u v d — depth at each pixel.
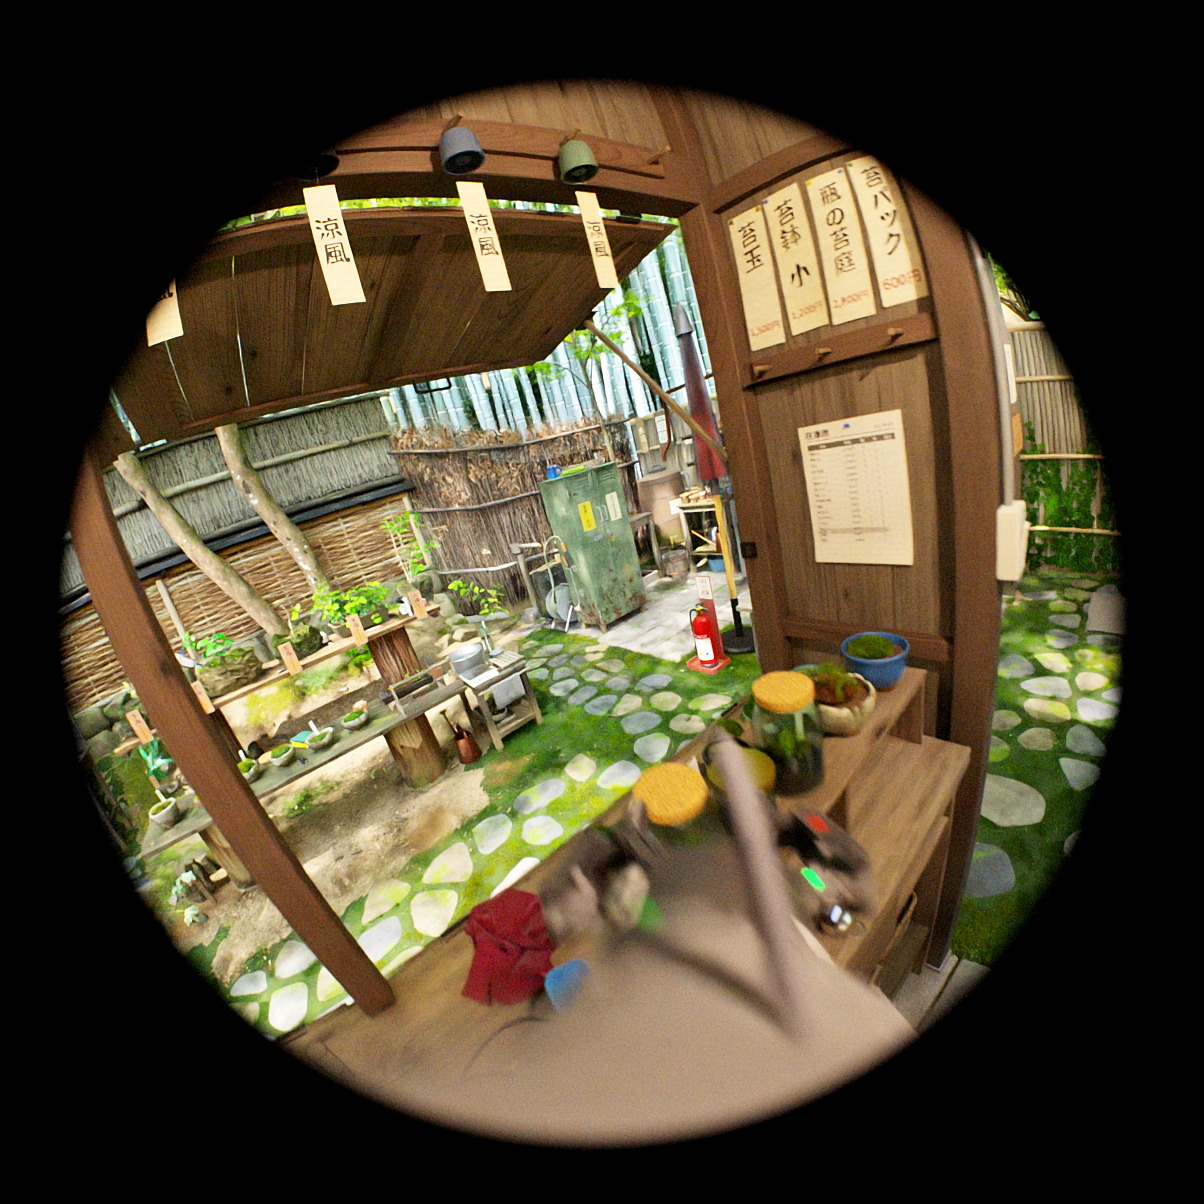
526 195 0.673
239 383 0.854
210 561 3.699
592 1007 0.077
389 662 3.845
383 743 3.332
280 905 0.552
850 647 0.855
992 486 0.677
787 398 0.942
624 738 2.631
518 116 0.630
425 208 0.621
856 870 0.165
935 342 0.693
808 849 0.212
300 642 3.439
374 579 4.953
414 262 0.724
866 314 0.753
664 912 0.121
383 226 0.608
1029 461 2.867
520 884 0.849
